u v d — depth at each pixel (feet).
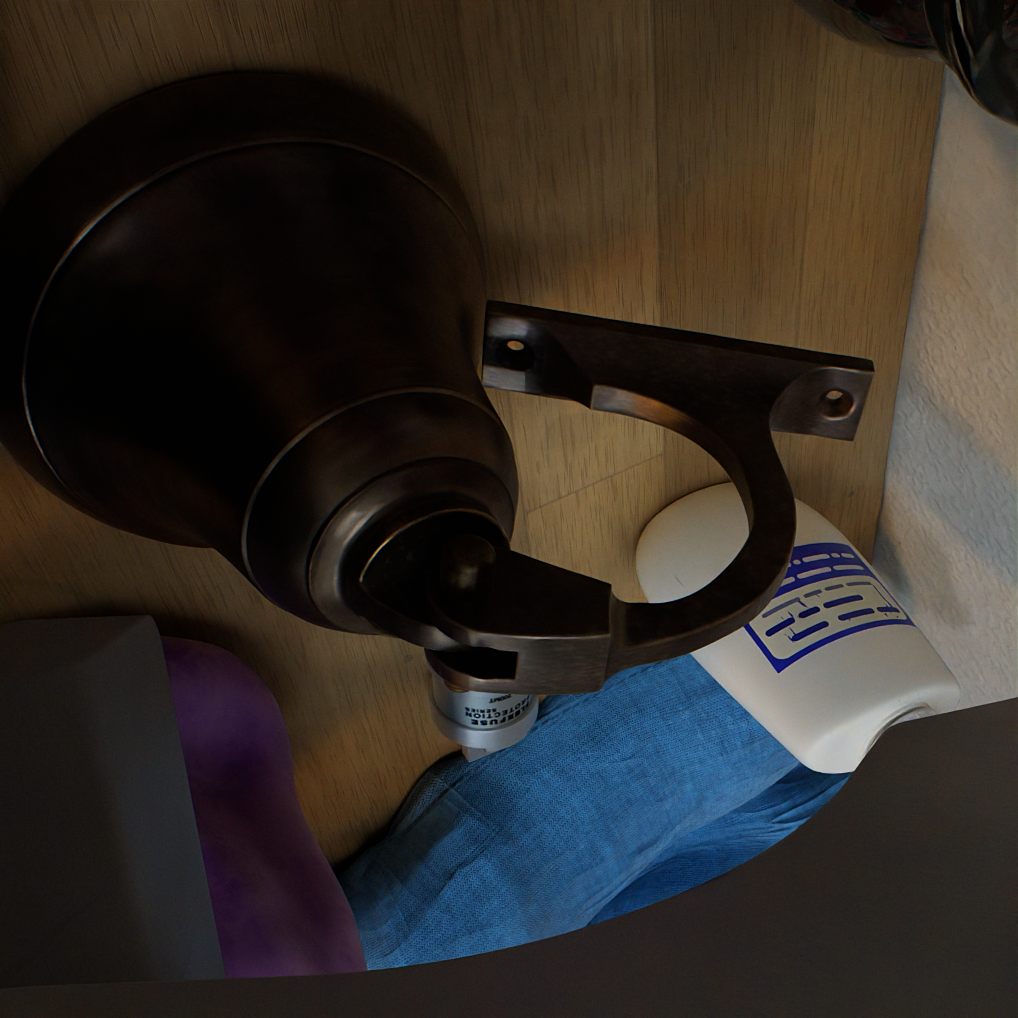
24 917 0.369
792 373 1.009
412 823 1.438
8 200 0.808
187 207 0.802
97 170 0.789
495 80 0.933
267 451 0.795
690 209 1.110
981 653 1.572
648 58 0.989
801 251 1.215
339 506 0.797
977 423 1.376
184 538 0.964
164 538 0.966
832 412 1.048
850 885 0.268
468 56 0.910
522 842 1.420
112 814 0.399
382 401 0.802
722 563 1.302
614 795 1.477
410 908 1.378
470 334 0.959
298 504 0.796
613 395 0.980
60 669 0.371
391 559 0.820
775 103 1.083
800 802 1.720
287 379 0.799
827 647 1.268
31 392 0.839
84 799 0.386
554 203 1.031
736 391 0.998
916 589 1.621
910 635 1.319
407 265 0.872
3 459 0.923
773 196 1.151
